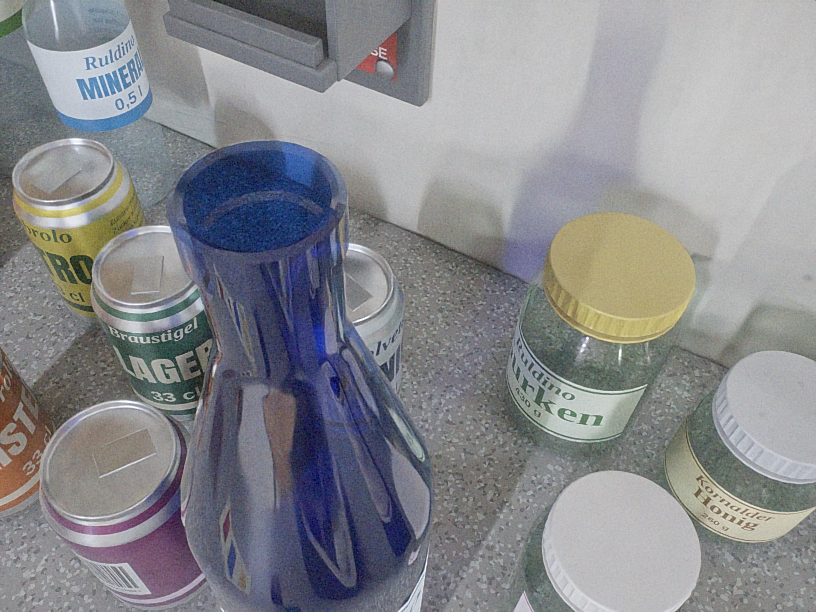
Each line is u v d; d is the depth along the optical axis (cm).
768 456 33.5
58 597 37.6
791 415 34.4
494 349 48.2
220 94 55.5
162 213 55.2
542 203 46.5
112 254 37.5
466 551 39.7
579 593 28.1
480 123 44.6
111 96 47.5
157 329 36.1
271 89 52.2
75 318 48.8
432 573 38.9
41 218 40.1
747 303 43.7
